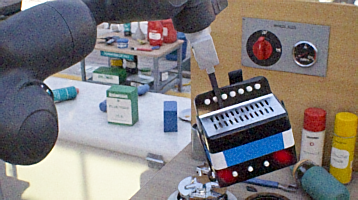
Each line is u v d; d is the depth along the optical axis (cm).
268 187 158.3
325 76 159.7
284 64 163.9
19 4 831.9
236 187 158.6
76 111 268.7
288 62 163.2
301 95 165.2
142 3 100.4
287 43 161.3
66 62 83.7
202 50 112.2
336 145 155.3
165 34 442.7
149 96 286.8
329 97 161.6
